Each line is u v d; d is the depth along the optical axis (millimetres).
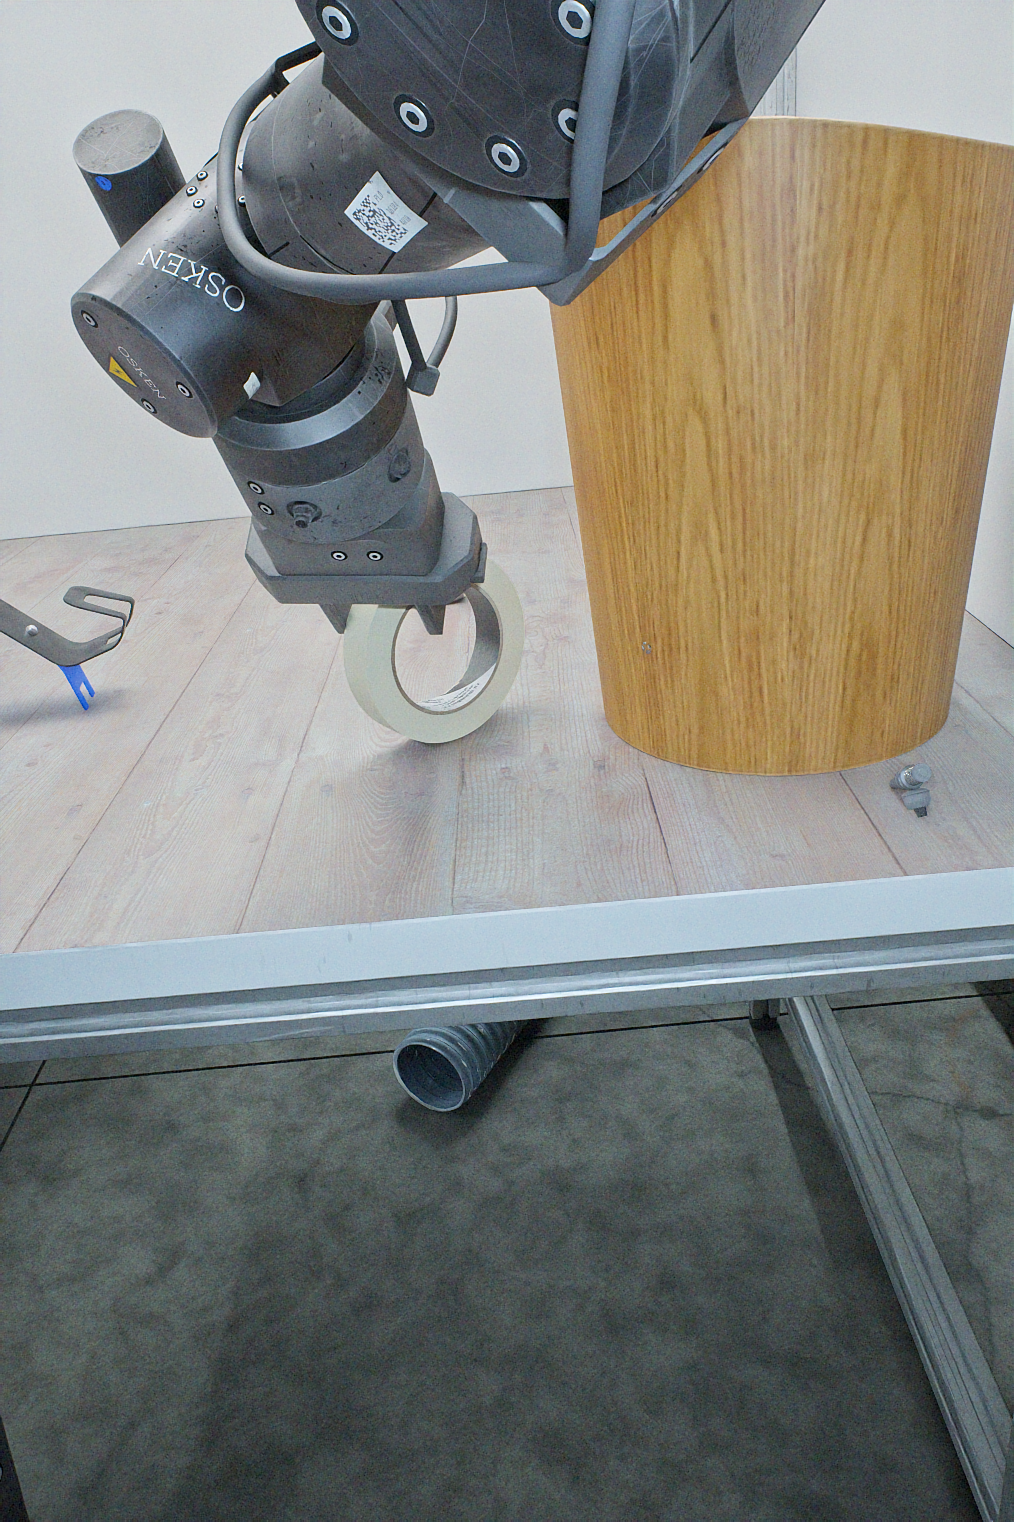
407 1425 1118
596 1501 1035
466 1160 1430
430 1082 1545
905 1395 1100
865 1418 1083
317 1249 1324
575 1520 1022
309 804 636
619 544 603
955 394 538
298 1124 1516
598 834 576
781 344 509
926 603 586
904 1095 1463
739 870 533
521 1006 554
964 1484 1019
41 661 913
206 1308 1264
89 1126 1549
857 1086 1174
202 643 917
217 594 1045
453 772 657
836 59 1005
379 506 511
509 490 1330
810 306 500
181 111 1164
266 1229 1358
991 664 730
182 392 404
